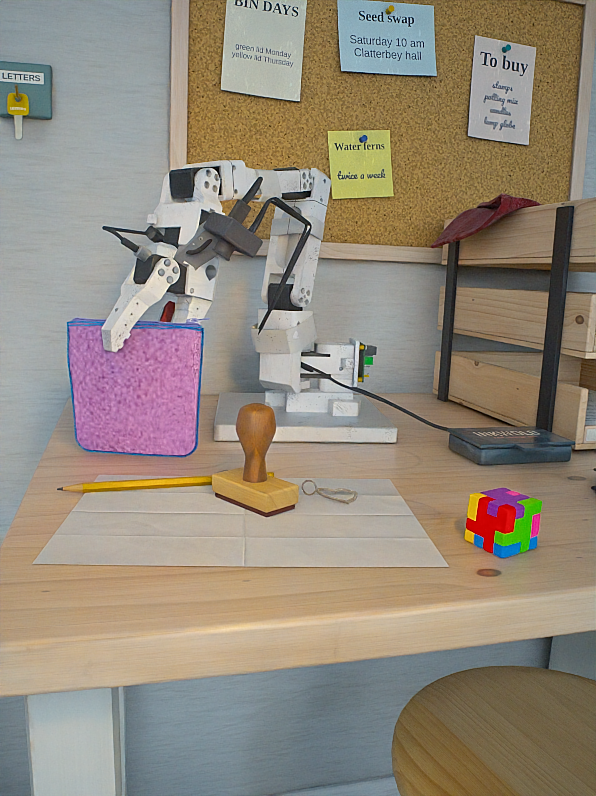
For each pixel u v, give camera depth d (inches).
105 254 33.57
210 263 22.76
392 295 37.76
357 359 28.25
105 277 33.77
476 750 24.73
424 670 43.12
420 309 38.33
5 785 37.49
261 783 41.70
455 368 34.99
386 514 18.19
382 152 35.58
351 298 37.19
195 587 13.60
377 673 42.26
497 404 31.00
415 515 18.27
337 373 28.51
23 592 13.05
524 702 27.73
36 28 30.85
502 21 35.92
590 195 39.70
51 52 31.21
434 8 34.87
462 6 35.22
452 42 35.46
